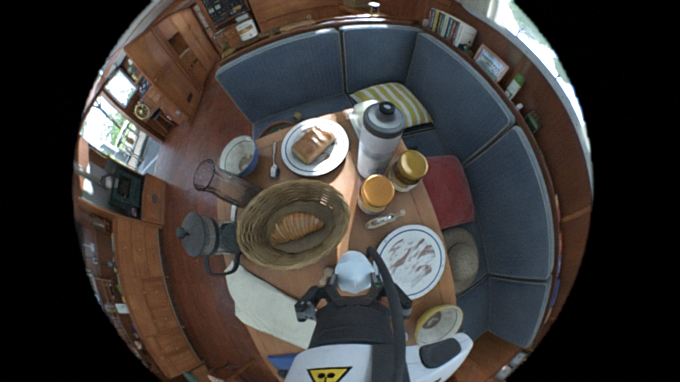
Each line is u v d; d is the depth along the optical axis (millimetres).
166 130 1748
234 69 510
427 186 578
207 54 1963
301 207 416
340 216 353
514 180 328
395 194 405
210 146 1474
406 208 391
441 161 605
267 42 501
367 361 51
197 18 1106
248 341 841
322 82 759
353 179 428
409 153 323
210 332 852
